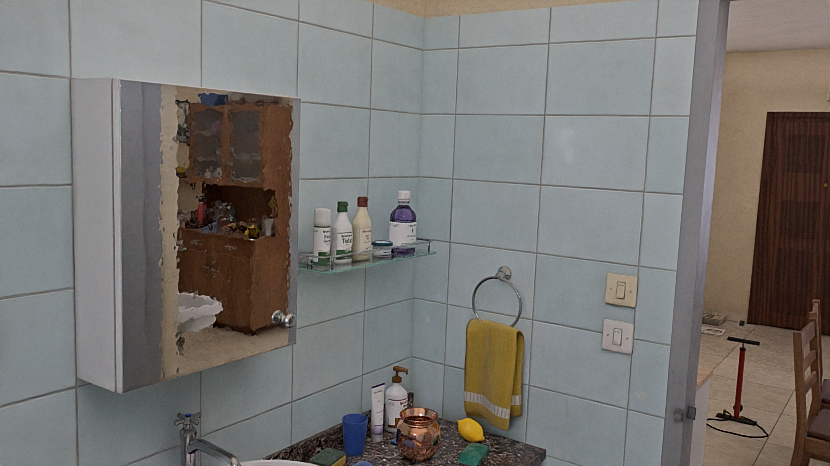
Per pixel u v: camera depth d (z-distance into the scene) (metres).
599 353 2.005
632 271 1.933
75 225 1.372
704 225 1.857
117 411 1.494
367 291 2.152
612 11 1.911
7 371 1.301
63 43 1.325
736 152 7.345
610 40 1.920
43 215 1.326
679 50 1.820
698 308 1.894
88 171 1.332
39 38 1.289
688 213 1.838
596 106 1.956
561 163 2.027
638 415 1.954
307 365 1.964
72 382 1.406
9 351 1.300
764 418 4.715
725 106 7.372
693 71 1.805
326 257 1.799
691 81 1.809
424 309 2.339
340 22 1.936
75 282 1.387
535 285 2.102
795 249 7.097
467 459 1.974
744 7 5.093
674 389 1.892
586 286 2.012
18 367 1.316
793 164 7.050
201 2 1.565
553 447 2.109
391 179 2.195
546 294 2.084
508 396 2.088
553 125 2.032
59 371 1.382
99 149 1.306
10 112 1.260
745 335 6.903
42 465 1.373
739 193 7.358
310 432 2.002
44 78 1.303
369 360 2.194
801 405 3.343
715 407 4.887
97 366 1.365
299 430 1.964
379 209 2.160
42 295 1.340
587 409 2.038
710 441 4.300
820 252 6.978
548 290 2.080
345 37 1.959
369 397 2.213
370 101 2.074
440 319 2.306
